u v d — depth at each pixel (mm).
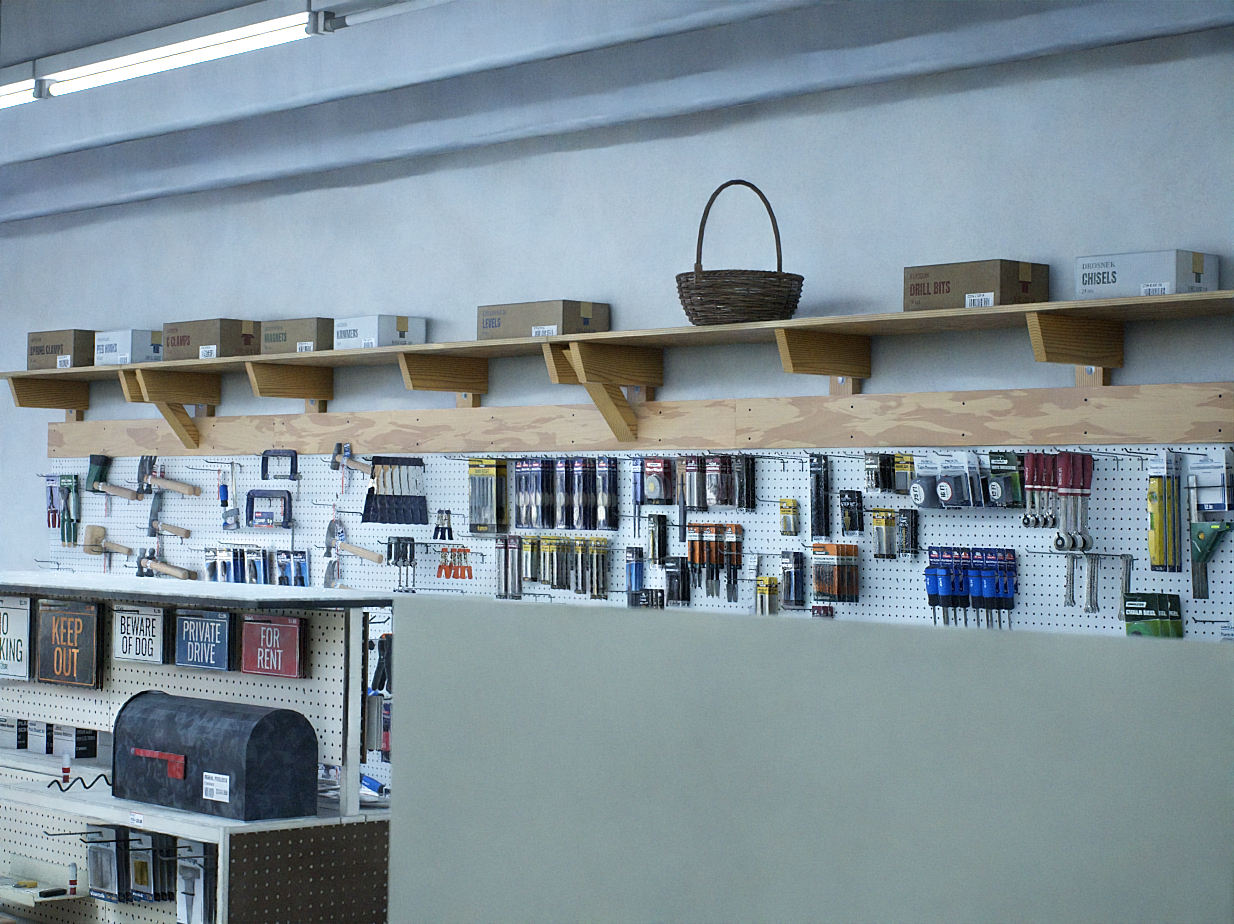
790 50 6684
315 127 8344
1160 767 855
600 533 7791
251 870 4660
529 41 6227
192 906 5120
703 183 7556
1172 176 6270
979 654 916
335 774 8820
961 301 6489
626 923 1057
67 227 10458
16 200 9904
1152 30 5826
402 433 8545
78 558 10215
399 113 7993
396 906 1179
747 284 6800
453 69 6482
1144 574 6240
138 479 9707
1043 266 6507
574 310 7733
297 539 9037
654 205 7719
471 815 1138
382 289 8773
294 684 4935
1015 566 6519
